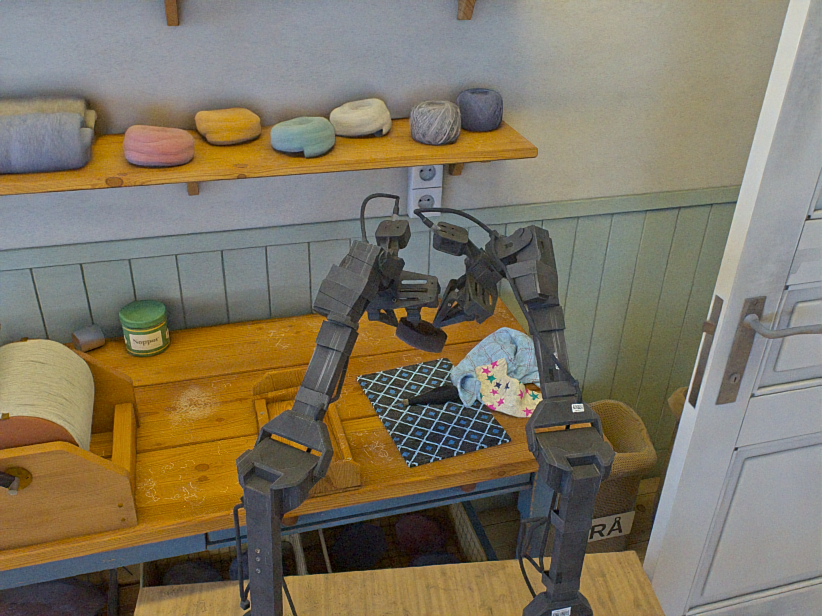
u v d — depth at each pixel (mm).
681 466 1500
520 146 1517
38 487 1153
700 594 1761
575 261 1976
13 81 1414
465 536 1891
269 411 1487
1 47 1382
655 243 2021
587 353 2145
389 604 1353
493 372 1594
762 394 1460
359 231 1751
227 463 1371
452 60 1625
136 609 1328
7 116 1349
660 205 1953
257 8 1469
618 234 1973
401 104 1641
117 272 1648
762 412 1483
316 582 1388
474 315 1195
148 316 1619
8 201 1515
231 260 1708
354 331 1060
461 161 1483
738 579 1760
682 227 2020
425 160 1461
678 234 2028
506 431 1471
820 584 1865
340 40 1541
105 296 1667
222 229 1667
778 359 1434
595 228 1943
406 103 1643
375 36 1556
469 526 1862
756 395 1457
